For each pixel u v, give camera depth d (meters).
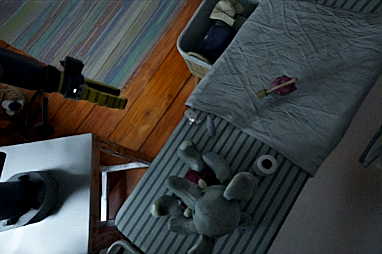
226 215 0.347
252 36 0.636
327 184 0.849
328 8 0.615
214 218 0.344
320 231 0.705
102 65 1.793
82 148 0.698
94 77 1.774
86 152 0.692
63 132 1.686
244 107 0.580
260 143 0.549
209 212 0.345
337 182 0.785
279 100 0.569
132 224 0.551
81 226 0.627
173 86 1.624
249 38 0.636
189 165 0.538
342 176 0.777
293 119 0.549
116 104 0.381
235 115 0.577
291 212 1.043
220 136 0.573
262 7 0.651
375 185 0.610
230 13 0.944
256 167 0.478
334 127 0.525
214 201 0.350
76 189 0.662
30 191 0.616
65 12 2.033
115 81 1.725
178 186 0.383
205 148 0.571
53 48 1.942
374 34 0.567
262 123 0.559
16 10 2.103
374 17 0.582
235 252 0.492
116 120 1.630
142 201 0.562
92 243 0.629
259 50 0.620
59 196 0.666
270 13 0.644
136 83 1.690
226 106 0.589
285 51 0.605
